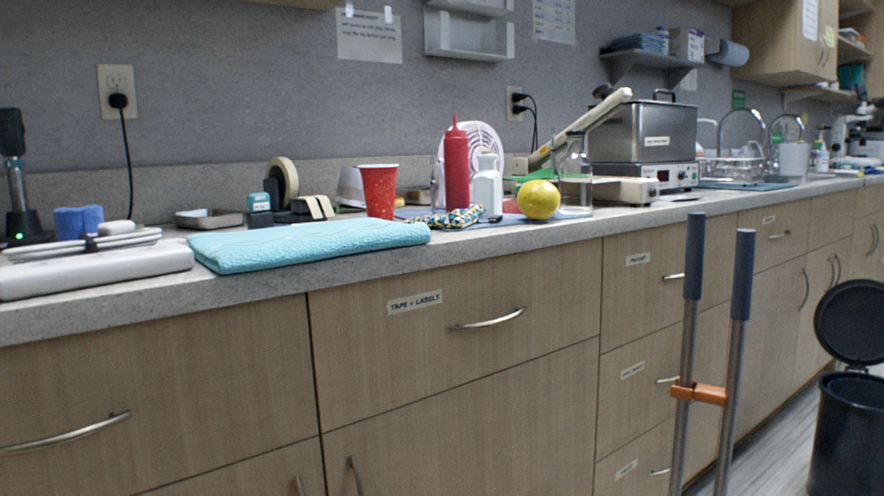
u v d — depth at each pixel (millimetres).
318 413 686
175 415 569
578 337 995
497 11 1467
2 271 466
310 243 613
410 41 1375
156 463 561
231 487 618
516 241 825
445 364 801
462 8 1427
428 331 773
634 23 1950
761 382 1632
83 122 956
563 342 969
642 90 2031
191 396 577
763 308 1552
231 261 553
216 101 1104
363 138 1331
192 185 1080
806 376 1938
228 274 566
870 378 1401
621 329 1081
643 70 2020
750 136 2680
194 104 1077
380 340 724
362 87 1310
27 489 483
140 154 1027
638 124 1280
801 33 2194
